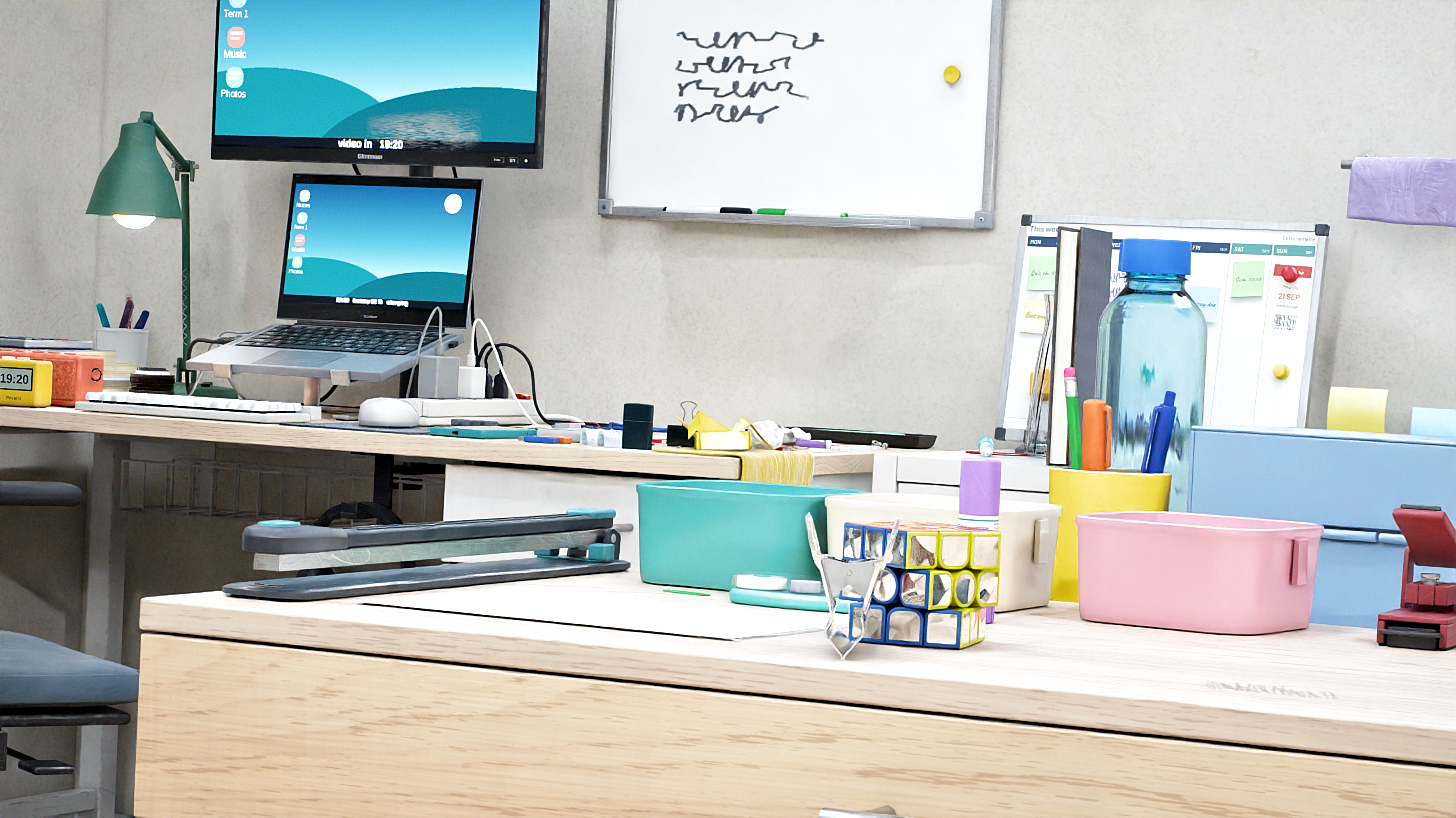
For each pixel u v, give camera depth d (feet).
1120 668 5.324
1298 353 14.421
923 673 5.112
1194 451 6.641
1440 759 4.744
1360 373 14.665
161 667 5.706
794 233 15.858
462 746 5.447
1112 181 15.162
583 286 16.356
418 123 15.851
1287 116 14.804
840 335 15.755
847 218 15.534
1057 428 13.758
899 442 15.163
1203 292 14.664
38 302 17.238
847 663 5.204
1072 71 15.244
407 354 15.490
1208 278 14.666
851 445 14.905
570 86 16.383
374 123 15.958
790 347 15.869
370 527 6.113
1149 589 6.039
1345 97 14.689
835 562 5.326
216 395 16.694
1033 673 5.187
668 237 16.151
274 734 5.606
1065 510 6.694
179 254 17.399
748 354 15.966
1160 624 6.034
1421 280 14.545
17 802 16.716
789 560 6.359
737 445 13.887
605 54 16.238
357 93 15.998
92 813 17.270
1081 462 6.832
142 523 17.508
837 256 15.761
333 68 16.055
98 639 17.249
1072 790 4.986
